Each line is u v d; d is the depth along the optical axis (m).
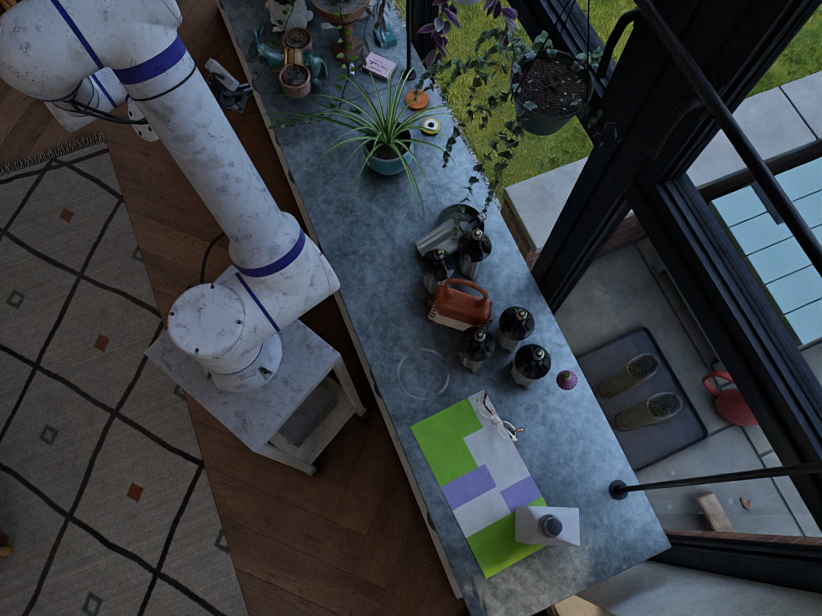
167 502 2.226
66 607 2.109
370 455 2.295
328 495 2.247
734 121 0.644
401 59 1.803
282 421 1.442
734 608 1.061
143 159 2.694
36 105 2.780
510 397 1.483
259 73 1.781
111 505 2.220
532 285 1.578
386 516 2.226
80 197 2.624
